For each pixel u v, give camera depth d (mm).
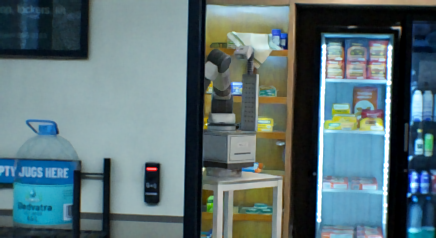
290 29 6662
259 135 6718
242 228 7167
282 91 7089
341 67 6733
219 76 5331
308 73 7383
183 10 3134
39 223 2912
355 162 7169
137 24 3151
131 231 3185
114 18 3158
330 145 7192
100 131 3180
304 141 7410
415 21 6590
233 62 7115
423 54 7099
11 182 3191
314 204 6684
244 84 5610
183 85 3145
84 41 3148
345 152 7173
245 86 5604
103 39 3165
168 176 3164
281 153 7111
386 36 6698
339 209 7197
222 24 7110
